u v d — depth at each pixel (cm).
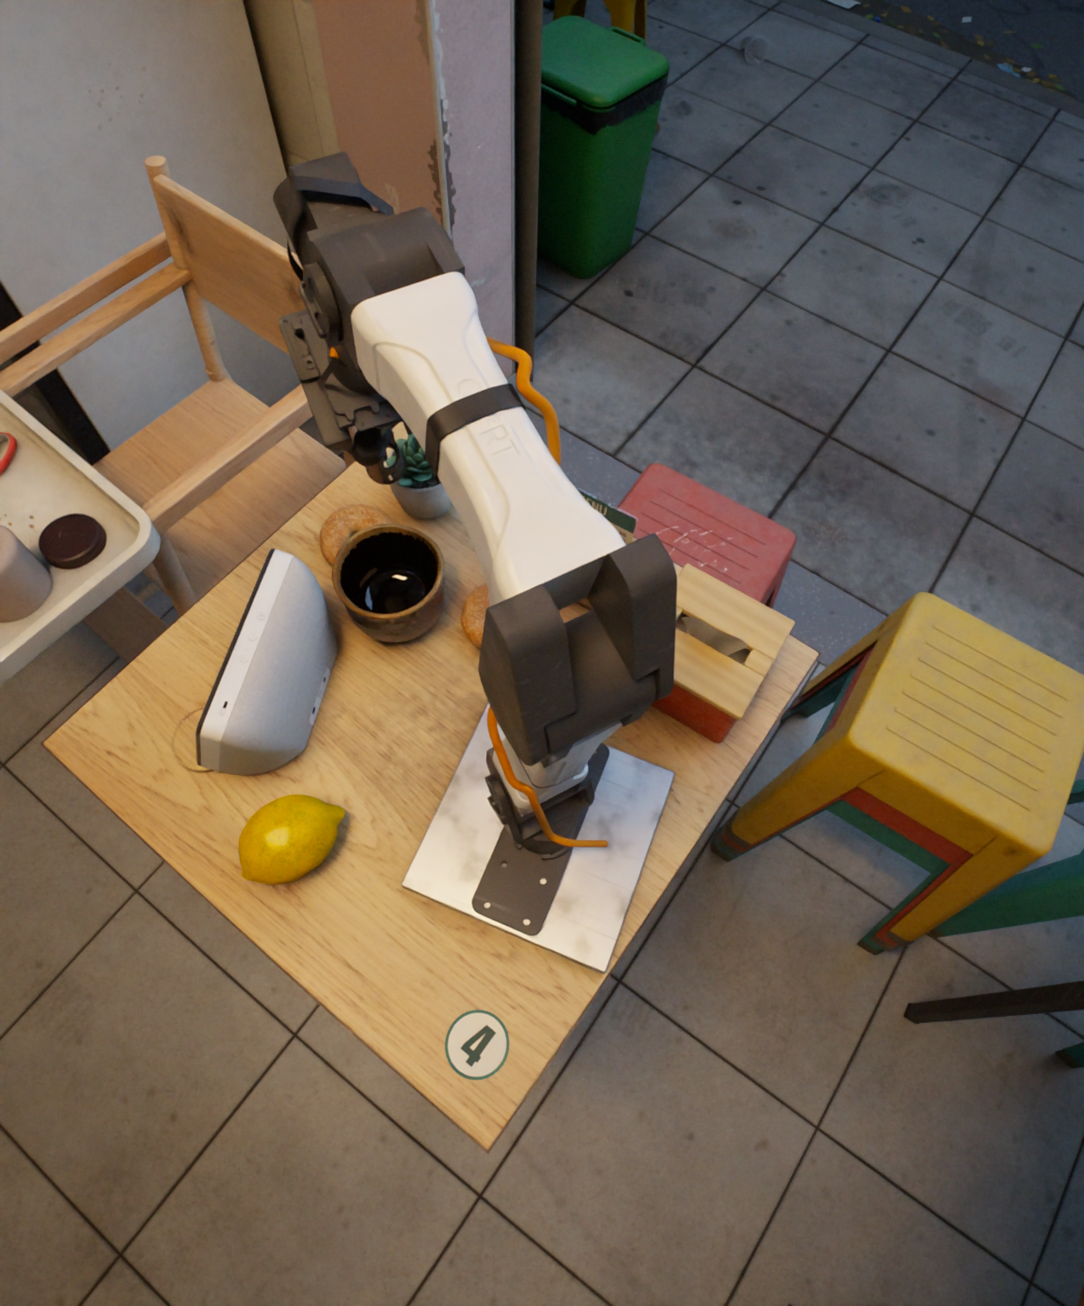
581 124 184.1
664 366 209.8
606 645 41.8
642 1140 127.3
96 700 83.8
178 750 81.5
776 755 159.5
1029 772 99.4
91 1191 120.8
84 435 145.1
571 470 192.1
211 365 126.9
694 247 234.2
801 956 141.5
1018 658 107.2
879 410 205.3
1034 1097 131.3
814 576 180.1
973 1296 117.7
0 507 89.8
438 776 81.2
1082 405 209.6
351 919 74.4
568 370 208.0
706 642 80.7
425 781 80.9
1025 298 229.8
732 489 191.1
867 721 102.0
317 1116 127.3
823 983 139.5
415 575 90.1
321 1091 129.1
